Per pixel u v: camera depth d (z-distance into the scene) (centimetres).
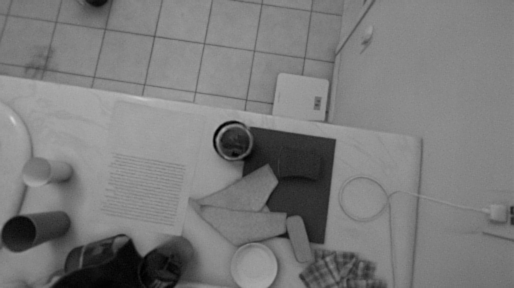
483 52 46.1
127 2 155.2
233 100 148.3
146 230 56.7
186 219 57.0
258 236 55.2
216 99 148.3
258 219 55.5
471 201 43.9
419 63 65.6
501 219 36.7
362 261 55.7
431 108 58.1
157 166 58.2
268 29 153.2
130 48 151.8
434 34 61.2
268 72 150.2
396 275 55.7
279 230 55.6
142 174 58.0
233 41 152.4
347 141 59.0
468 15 51.1
